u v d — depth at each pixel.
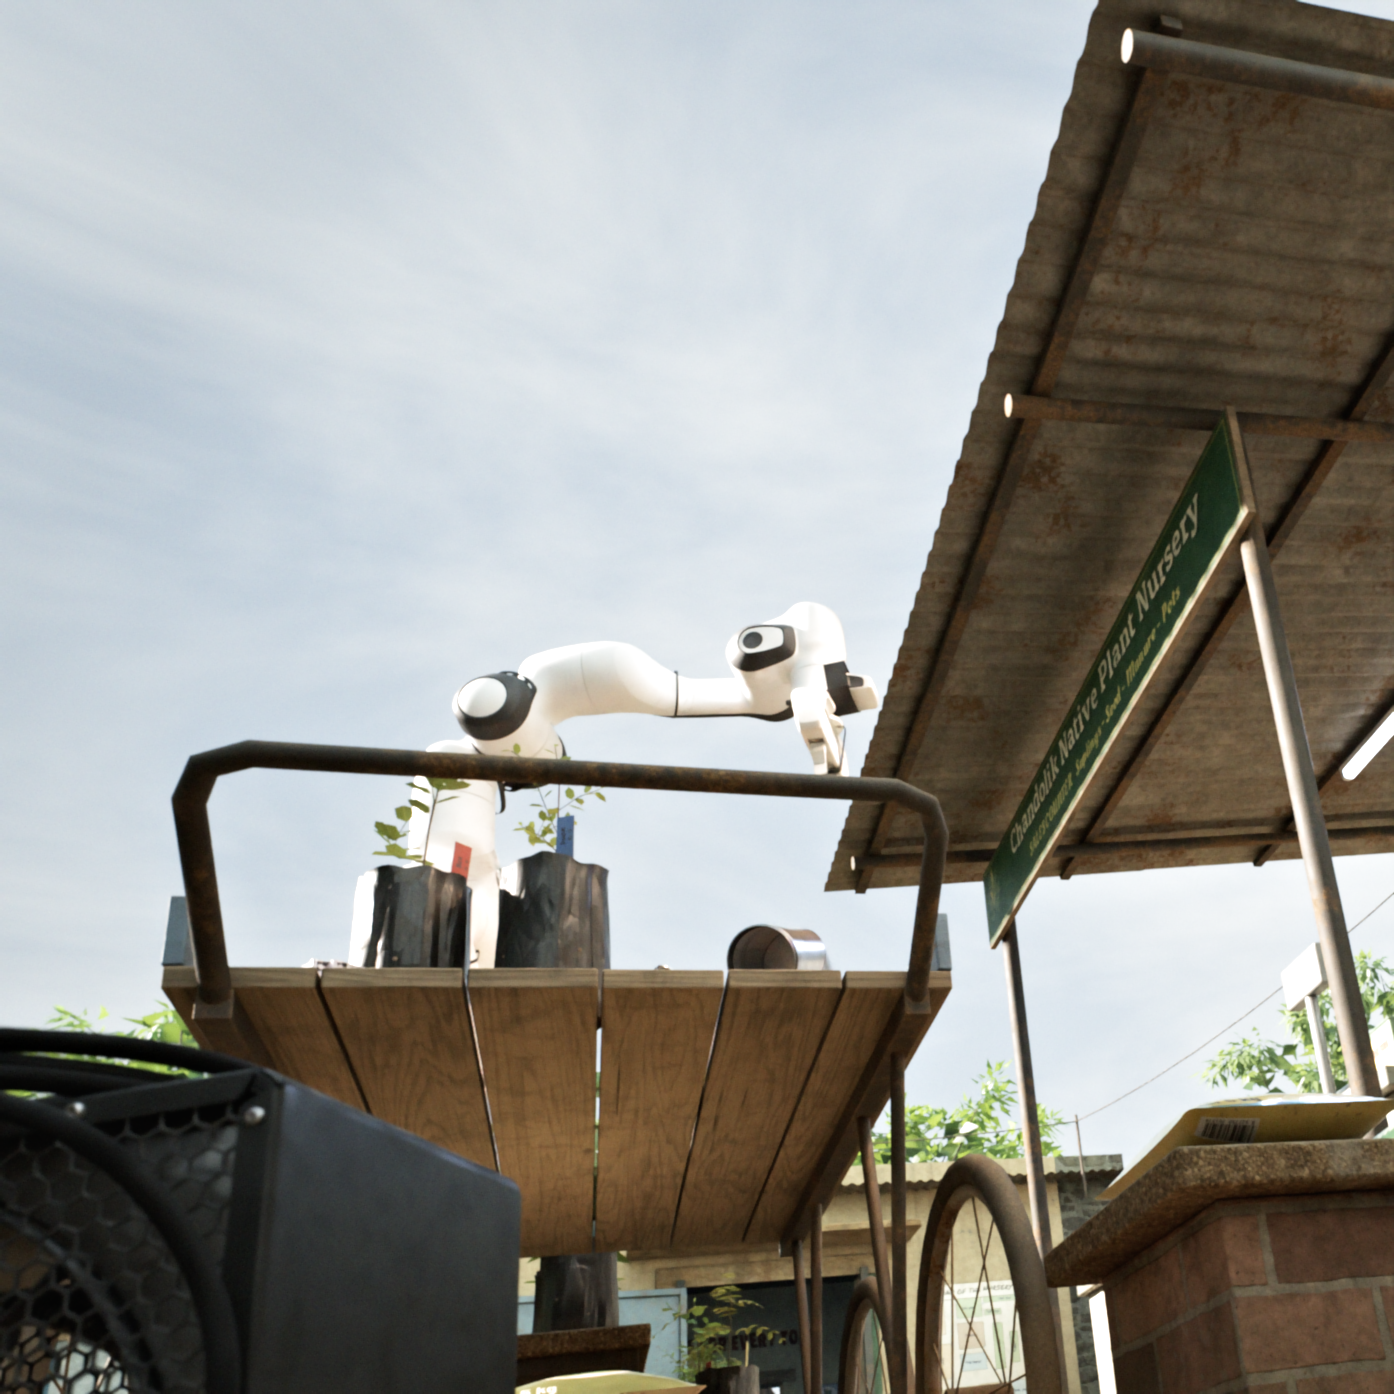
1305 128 2.549
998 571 3.487
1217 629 3.908
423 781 2.131
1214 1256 1.492
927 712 3.943
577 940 1.654
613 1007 1.561
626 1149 2.032
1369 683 4.474
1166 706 4.250
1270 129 2.532
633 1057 1.707
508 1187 0.596
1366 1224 1.533
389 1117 1.778
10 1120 0.427
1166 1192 1.459
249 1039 1.456
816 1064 1.820
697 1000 1.575
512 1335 0.580
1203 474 3.118
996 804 4.623
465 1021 1.541
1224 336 2.953
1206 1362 1.509
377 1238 0.499
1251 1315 1.445
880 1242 1.819
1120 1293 1.757
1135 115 2.410
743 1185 2.293
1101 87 2.388
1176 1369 1.586
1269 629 2.878
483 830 2.135
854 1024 1.708
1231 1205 1.488
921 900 1.565
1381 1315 1.495
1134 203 2.618
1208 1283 1.506
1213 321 2.923
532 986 1.487
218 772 1.280
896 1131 1.713
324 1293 0.466
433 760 1.332
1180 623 3.233
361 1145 0.498
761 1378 12.579
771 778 1.441
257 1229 0.443
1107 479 3.284
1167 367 2.997
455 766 1.338
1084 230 2.645
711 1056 1.768
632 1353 2.614
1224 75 2.337
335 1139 0.484
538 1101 1.800
